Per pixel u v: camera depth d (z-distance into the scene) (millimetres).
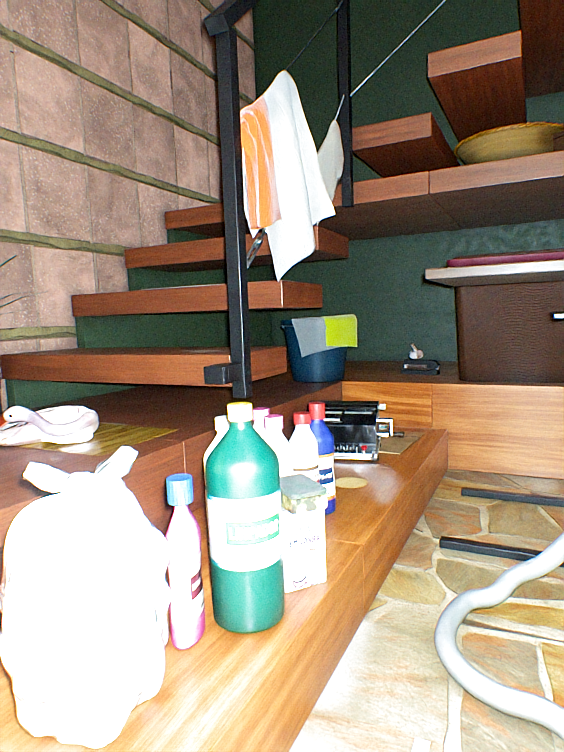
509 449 1814
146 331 2151
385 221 2301
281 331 3133
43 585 499
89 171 1920
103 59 1966
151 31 2204
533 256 1143
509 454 1816
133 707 571
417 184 1803
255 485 689
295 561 818
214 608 738
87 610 504
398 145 1848
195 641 692
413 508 1381
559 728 691
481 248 2582
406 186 1821
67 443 1138
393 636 937
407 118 1788
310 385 1969
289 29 2880
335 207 1960
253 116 1226
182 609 674
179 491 679
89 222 1924
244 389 1226
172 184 2357
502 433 1818
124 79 2066
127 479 985
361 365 2655
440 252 2671
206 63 2575
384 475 1388
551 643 906
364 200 1892
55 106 1780
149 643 545
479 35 2471
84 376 1452
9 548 515
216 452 711
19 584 498
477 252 2593
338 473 1421
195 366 1278
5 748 536
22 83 1665
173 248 1967
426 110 2617
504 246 2535
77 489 550
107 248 2004
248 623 708
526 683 808
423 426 1938
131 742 538
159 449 1074
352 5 2714
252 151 1194
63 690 511
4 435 1133
